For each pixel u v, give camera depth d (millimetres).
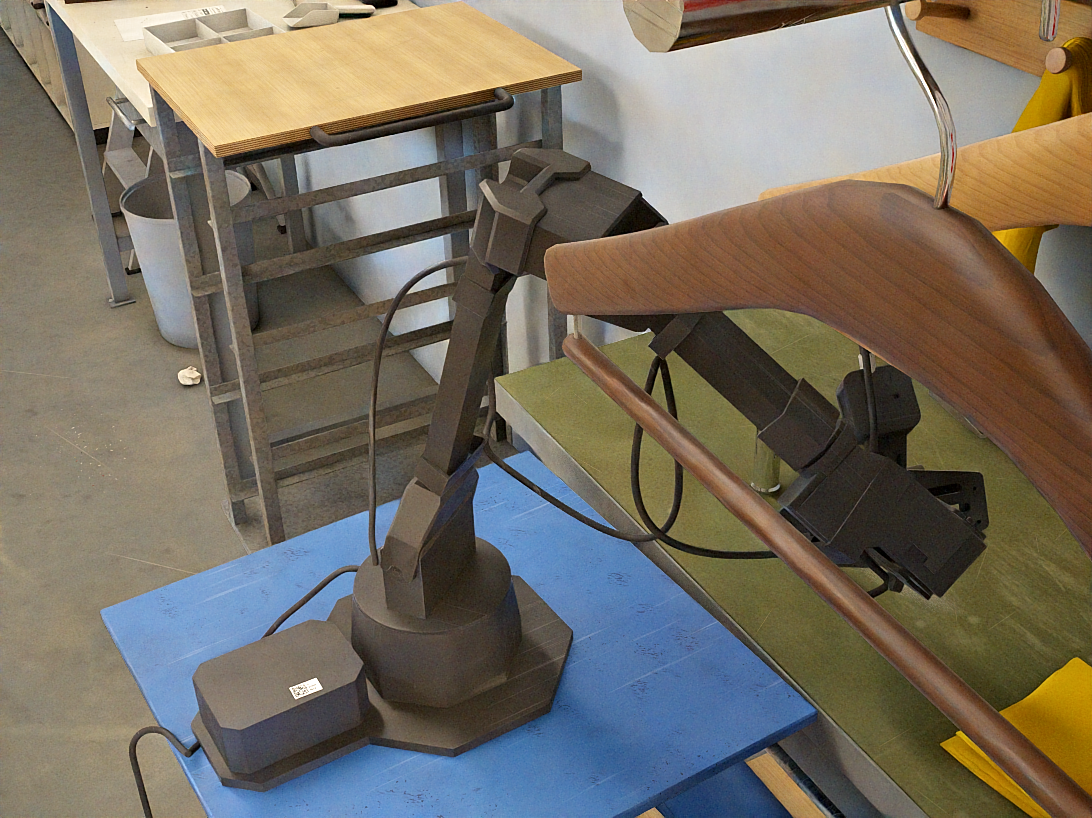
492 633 1053
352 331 3445
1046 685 1076
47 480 2936
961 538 860
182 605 1186
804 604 1178
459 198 2650
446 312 3039
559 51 2227
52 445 3049
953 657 1118
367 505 2577
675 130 1979
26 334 3479
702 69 1873
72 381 3278
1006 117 1404
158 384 3256
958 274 343
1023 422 335
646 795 995
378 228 3297
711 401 1453
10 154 4505
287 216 3721
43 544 2749
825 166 1692
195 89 2020
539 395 1472
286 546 1251
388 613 1046
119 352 3389
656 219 891
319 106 1946
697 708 1066
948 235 344
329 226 3657
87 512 2835
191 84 2039
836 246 384
